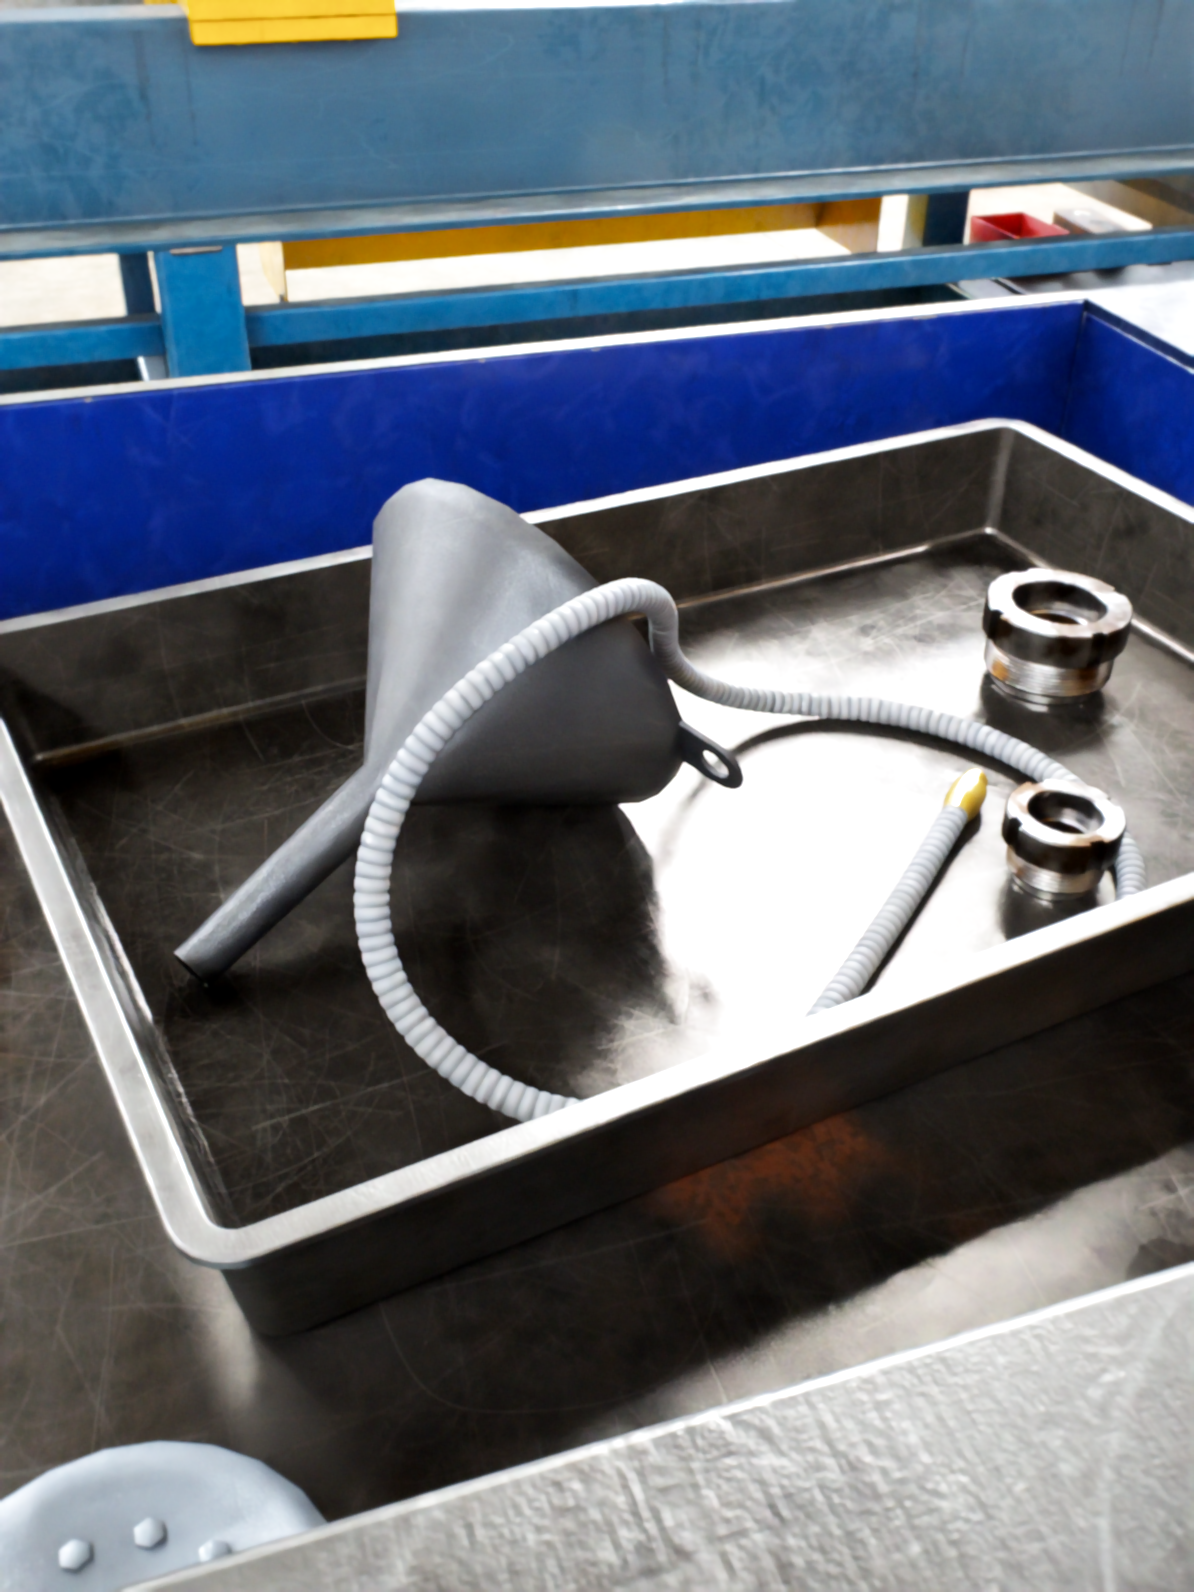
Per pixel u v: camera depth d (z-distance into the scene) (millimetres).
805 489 889
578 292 2132
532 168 2053
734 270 2193
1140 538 865
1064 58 2211
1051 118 2254
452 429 888
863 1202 541
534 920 655
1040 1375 106
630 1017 608
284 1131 557
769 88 2097
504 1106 551
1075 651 776
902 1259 521
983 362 979
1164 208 2943
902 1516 97
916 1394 104
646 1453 101
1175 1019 619
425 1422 469
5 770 621
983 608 816
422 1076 580
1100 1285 514
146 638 744
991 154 2255
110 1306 500
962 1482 99
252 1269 451
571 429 912
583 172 2077
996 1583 94
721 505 867
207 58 1858
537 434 907
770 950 642
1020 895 675
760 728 780
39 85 1816
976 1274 517
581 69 2004
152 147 1891
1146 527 861
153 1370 481
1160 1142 566
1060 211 3378
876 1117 573
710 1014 610
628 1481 99
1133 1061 599
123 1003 577
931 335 956
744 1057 498
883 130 2182
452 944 641
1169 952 613
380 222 1951
